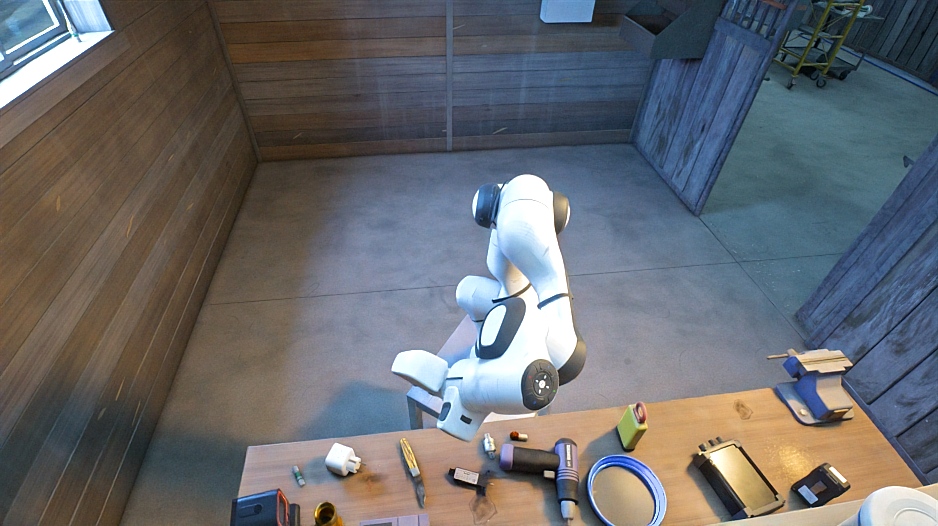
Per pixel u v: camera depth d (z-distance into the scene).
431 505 1.035
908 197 1.945
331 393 2.240
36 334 1.461
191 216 2.620
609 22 3.453
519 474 1.089
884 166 3.975
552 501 1.043
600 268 2.935
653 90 3.795
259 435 2.072
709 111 3.118
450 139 3.981
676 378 2.319
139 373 2.000
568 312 0.768
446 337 2.508
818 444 1.145
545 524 1.006
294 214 3.344
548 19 3.246
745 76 2.763
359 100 3.643
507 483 1.073
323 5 3.140
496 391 0.620
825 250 3.092
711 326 2.579
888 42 5.990
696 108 3.258
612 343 2.485
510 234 0.810
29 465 1.387
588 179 3.739
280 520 0.931
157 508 1.829
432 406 1.380
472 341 1.565
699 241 3.152
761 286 2.824
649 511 1.024
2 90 1.470
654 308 2.679
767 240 3.168
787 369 1.270
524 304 0.675
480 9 3.283
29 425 1.402
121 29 2.031
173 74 2.513
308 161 3.919
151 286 2.150
